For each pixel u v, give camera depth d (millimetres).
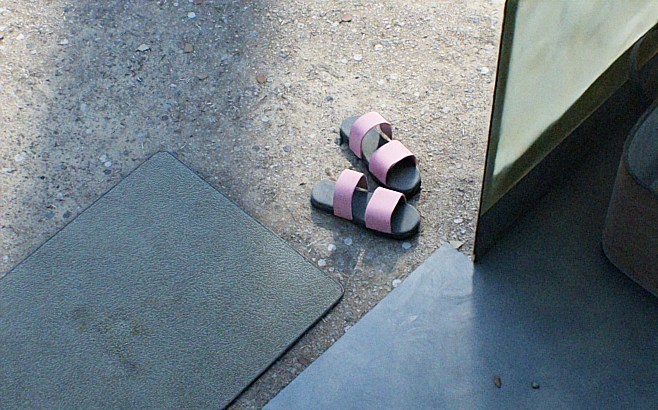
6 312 1940
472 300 1945
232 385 1859
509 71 1646
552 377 1860
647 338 1898
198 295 1956
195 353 1893
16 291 1964
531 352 1887
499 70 1623
